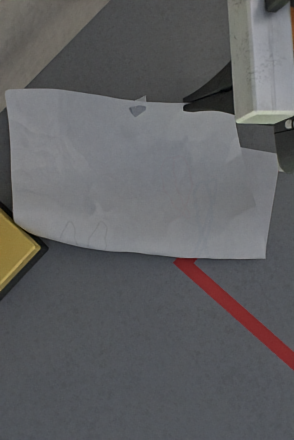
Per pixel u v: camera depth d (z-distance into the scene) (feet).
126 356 1.546
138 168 1.608
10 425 1.531
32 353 1.556
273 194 1.592
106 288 1.575
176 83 1.654
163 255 1.521
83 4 1.971
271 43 0.900
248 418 1.511
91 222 1.486
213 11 1.682
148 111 1.452
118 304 1.567
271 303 1.553
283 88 0.898
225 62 1.658
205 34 1.672
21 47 1.840
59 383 1.542
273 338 1.538
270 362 1.530
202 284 1.566
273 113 0.892
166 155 1.602
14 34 1.743
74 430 1.523
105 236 1.482
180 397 1.526
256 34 0.894
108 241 1.487
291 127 1.117
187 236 1.500
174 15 1.684
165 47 1.671
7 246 1.424
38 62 2.022
